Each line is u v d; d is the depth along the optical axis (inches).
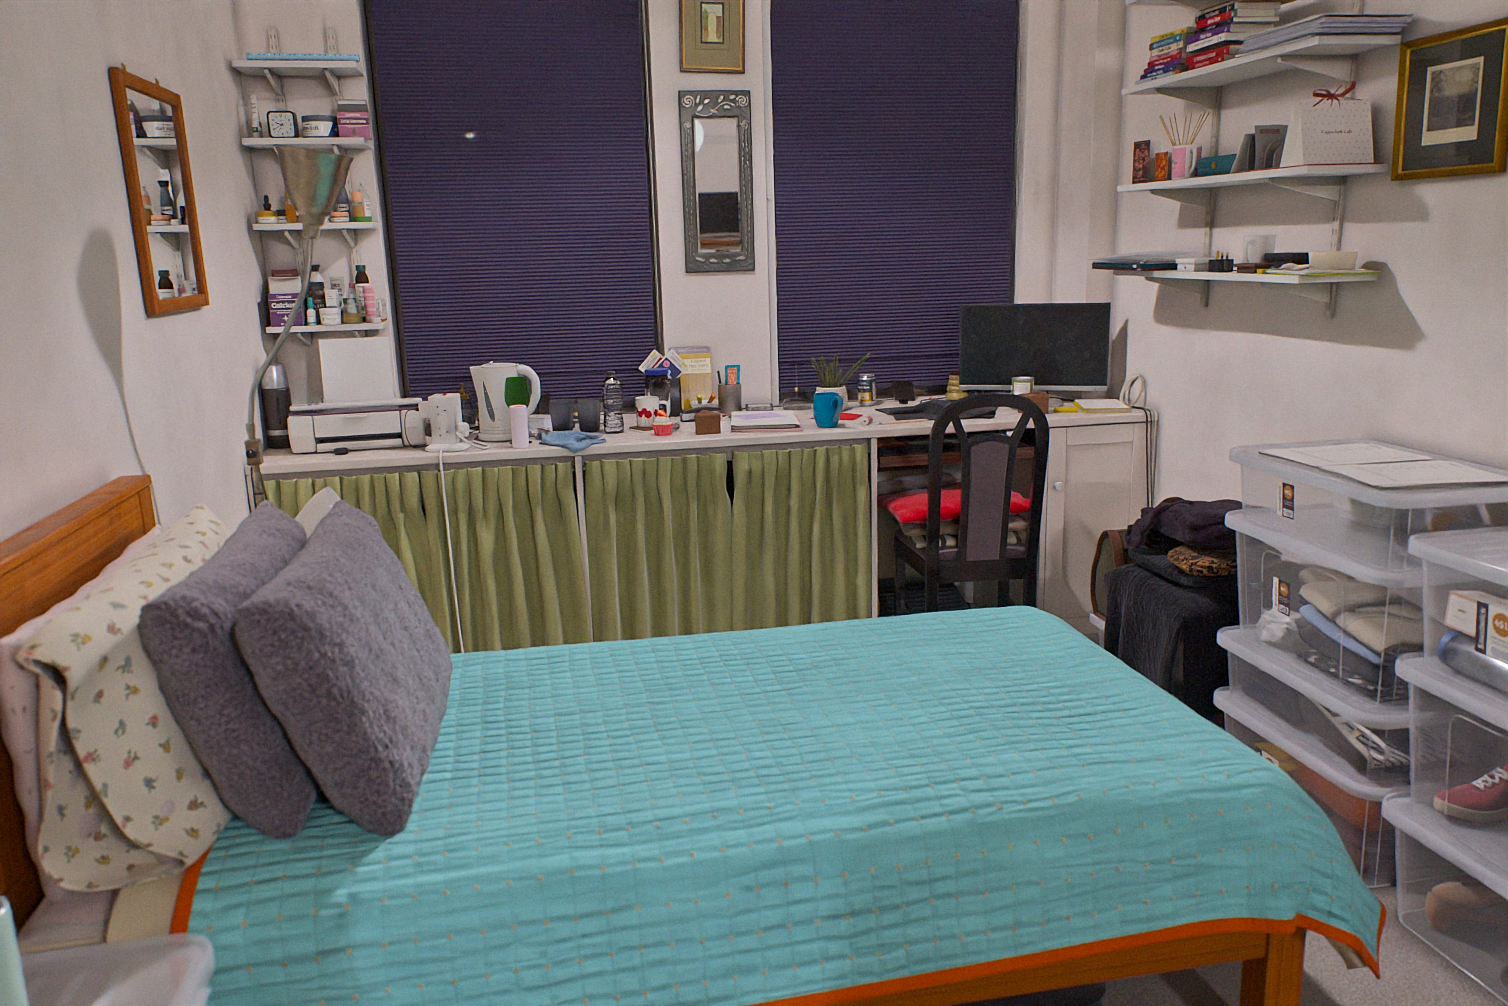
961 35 162.33
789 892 66.53
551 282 158.66
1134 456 153.70
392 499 135.36
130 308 98.93
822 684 88.02
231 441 127.55
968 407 135.76
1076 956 70.48
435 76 150.15
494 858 65.45
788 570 148.40
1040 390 174.95
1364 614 100.73
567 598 144.17
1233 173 121.04
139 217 100.76
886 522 170.34
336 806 67.69
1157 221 149.98
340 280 149.21
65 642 60.39
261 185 147.72
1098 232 160.00
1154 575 126.83
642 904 65.04
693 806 69.50
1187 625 118.17
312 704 65.26
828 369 159.15
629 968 65.17
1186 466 147.21
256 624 63.16
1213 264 123.39
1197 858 71.28
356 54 140.06
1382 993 86.26
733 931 66.09
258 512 84.79
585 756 76.72
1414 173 105.64
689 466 141.46
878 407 163.90
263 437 142.15
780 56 158.03
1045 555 154.43
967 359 163.82
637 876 65.25
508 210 155.57
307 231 101.56
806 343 167.75
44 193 83.19
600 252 159.14
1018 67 166.31
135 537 87.94
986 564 143.80
